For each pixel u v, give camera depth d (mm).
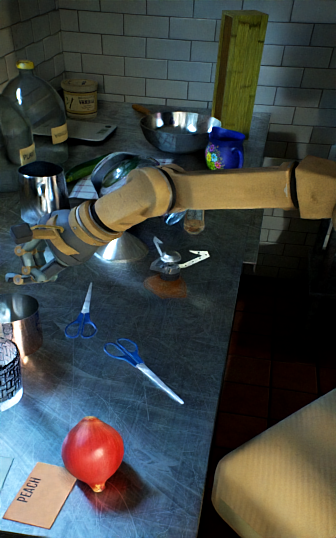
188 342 929
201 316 993
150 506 672
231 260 1167
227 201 544
